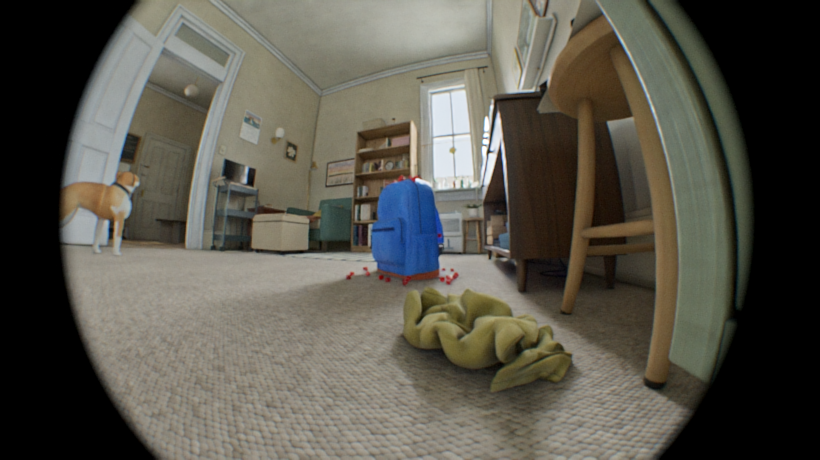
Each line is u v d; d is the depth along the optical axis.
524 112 0.567
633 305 0.312
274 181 2.854
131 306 0.226
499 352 0.163
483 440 0.109
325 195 3.439
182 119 3.204
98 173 0.798
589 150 0.315
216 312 0.315
